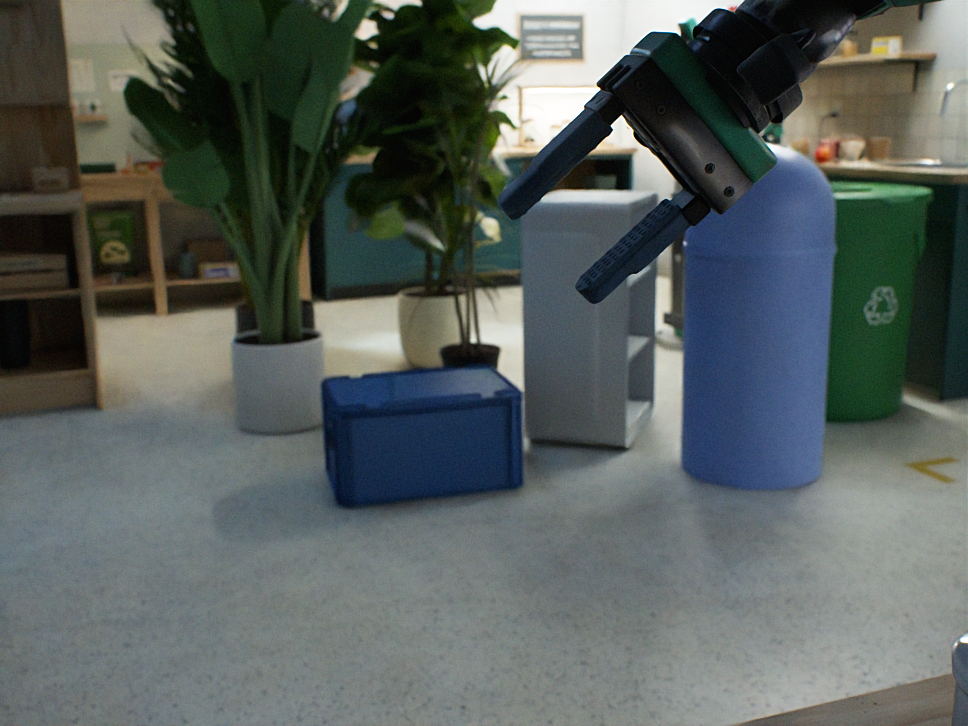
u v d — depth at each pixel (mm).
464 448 3317
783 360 3240
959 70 4749
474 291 4308
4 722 2142
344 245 6754
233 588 2727
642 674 2270
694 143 467
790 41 409
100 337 5892
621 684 2232
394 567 2831
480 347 4357
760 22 458
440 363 4947
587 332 3656
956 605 2548
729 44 456
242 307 4871
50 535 3101
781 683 2223
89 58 6594
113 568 2864
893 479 3406
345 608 2603
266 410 4012
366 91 4474
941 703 768
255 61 3675
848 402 3981
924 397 4338
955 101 4788
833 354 3941
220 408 4407
